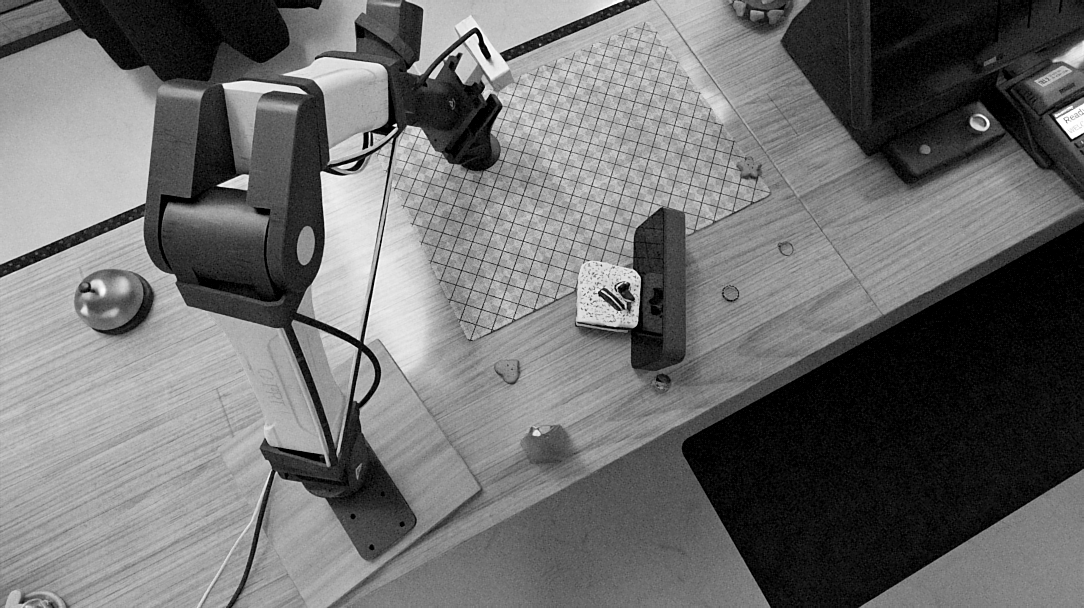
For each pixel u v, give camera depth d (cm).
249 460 68.6
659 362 66.7
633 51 87.1
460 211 79.5
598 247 77.8
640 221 78.9
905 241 78.0
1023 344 168.5
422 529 66.2
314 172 38.6
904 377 165.9
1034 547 153.4
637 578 151.8
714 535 154.8
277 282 37.2
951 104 78.9
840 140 82.7
